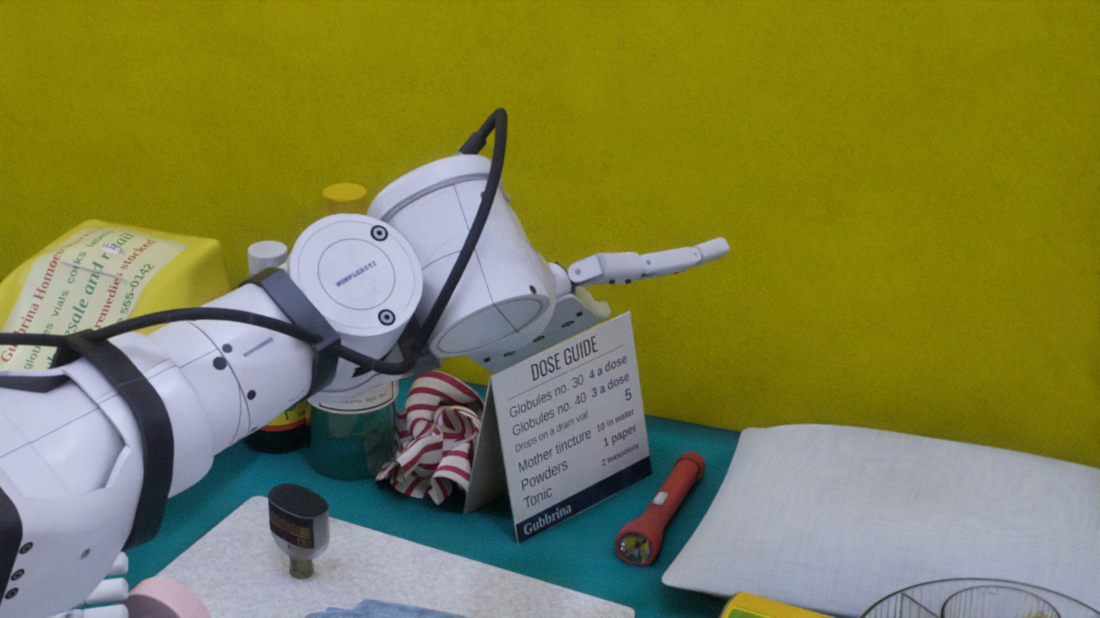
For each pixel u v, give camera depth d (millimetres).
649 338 1976
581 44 1868
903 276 1860
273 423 1934
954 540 1688
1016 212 1799
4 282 1910
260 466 1935
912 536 1696
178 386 1284
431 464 1882
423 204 1379
